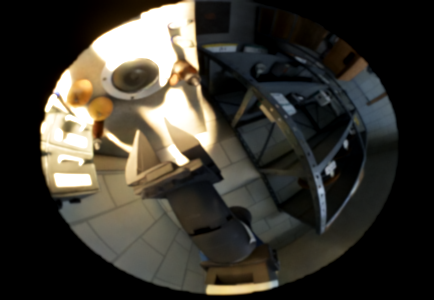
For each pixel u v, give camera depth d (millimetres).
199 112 423
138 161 86
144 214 376
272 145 742
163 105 277
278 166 563
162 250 224
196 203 77
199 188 89
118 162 409
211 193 92
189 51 124
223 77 588
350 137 372
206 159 113
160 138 500
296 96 398
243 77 296
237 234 61
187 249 367
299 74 677
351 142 666
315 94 486
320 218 193
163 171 74
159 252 195
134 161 83
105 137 236
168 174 71
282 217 604
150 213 427
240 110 477
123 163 449
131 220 261
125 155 463
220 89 726
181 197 79
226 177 665
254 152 718
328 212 256
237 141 728
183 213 71
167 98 255
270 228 575
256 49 550
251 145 728
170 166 76
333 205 273
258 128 764
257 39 490
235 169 681
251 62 478
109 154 346
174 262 173
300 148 251
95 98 91
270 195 652
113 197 264
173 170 75
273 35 301
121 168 413
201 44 444
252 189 656
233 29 336
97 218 102
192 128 563
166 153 673
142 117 277
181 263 190
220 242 52
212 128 738
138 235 213
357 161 371
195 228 61
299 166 388
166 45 86
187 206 74
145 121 306
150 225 343
